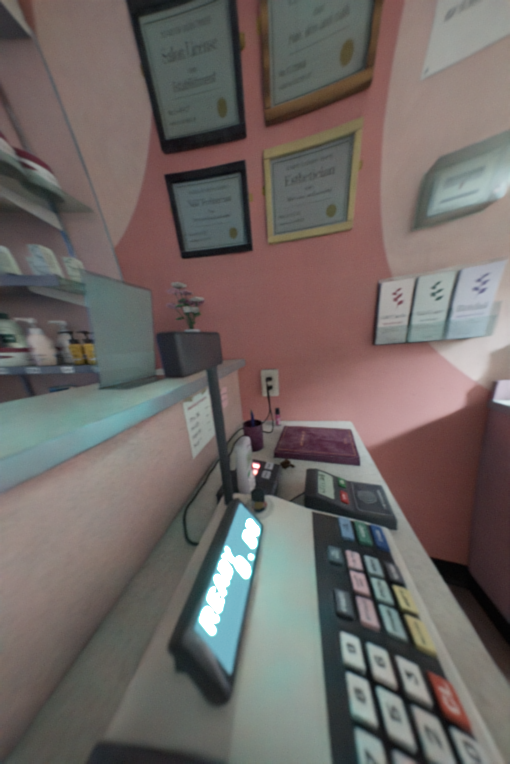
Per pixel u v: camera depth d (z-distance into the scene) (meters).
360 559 0.330
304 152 0.719
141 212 0.850
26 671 0.275
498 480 0.816
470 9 0.635
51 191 0.784
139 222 0.860
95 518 0.320
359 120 0.679
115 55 0.761
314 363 0.890
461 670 0.288
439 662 0.256
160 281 0.905
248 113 0.729
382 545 0.343
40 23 0.780
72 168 0.841
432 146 0.684
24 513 0.253
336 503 0.444
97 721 0.277
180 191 0.803
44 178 0.771
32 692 0.284
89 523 0.313
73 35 0.771
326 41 0.670
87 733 0.273
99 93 0.789
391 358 0.837
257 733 0.202
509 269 0.725
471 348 0.791
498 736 0.260
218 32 0.702
